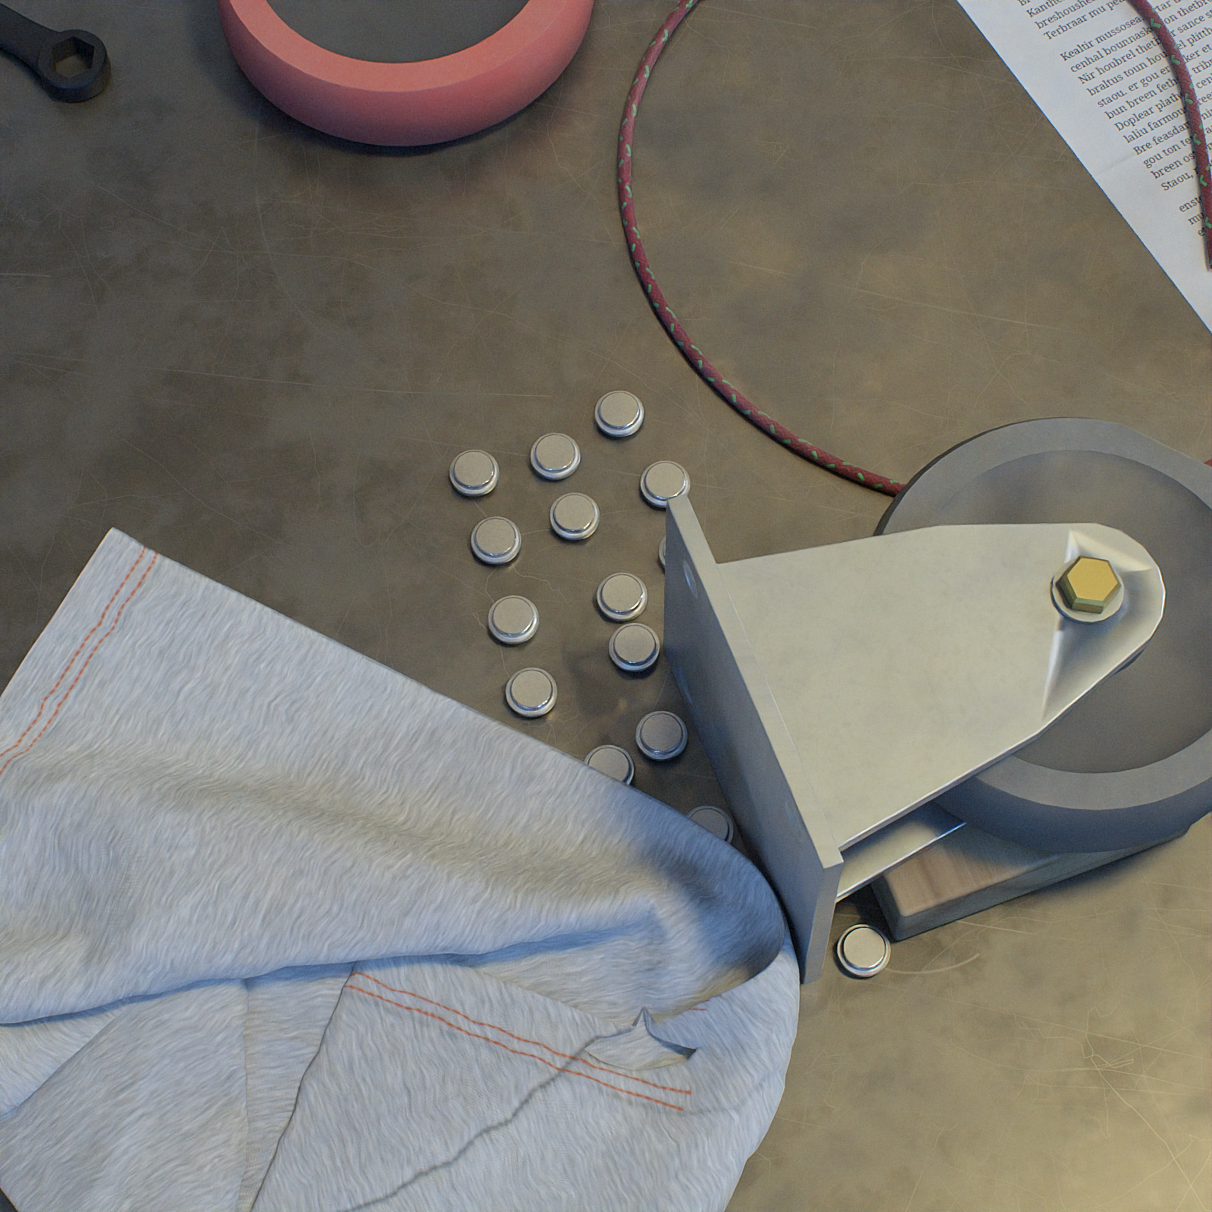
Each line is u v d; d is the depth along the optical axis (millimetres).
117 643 913
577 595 920
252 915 848
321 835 863
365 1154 846
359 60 959
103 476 939
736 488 934
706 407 946
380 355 955
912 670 826
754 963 859
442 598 921
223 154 987
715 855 872
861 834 807
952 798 839
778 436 938
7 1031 850
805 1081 858
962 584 836
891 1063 859
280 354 956
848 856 853
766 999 840
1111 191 976
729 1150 835
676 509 818
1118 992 867
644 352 954
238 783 888
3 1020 847
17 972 846
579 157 984
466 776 894
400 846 866
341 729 901
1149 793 822
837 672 826
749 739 818
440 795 892
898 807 810
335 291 965
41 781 879
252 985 869
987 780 824
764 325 958
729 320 959
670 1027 855
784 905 853
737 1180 839
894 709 821
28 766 884
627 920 855
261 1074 858
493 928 853
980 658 827
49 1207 833
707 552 813
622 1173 838
